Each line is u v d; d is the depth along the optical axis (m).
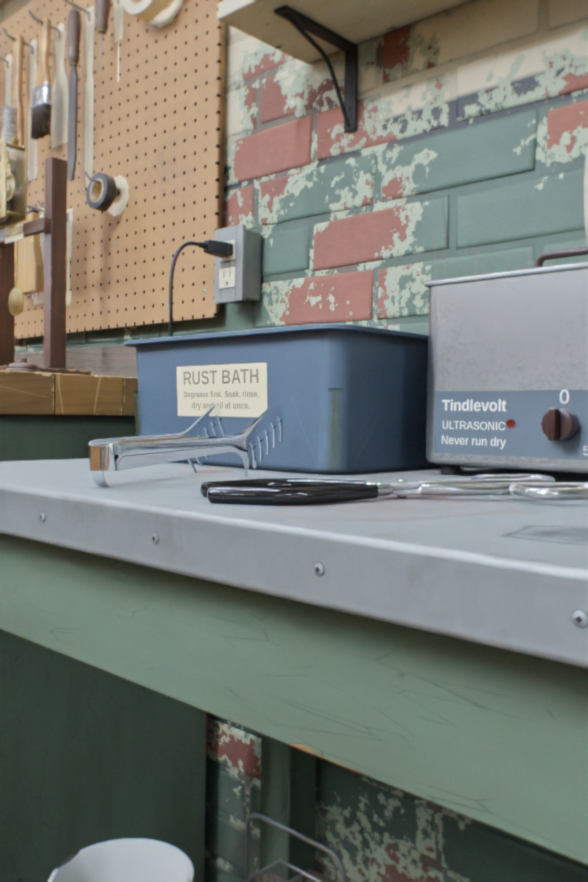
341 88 1.070
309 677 0.402
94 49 1.424
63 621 0.561
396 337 0.736
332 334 0.682
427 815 0.986
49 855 1.025
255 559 0.386
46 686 1.015
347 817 1.072
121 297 1.373
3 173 1.268
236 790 1.221
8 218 1.332
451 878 0.963
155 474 0.675
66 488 0.540
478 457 0.684
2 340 1.395
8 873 0.984
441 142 0.963
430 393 0.718
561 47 0.860
